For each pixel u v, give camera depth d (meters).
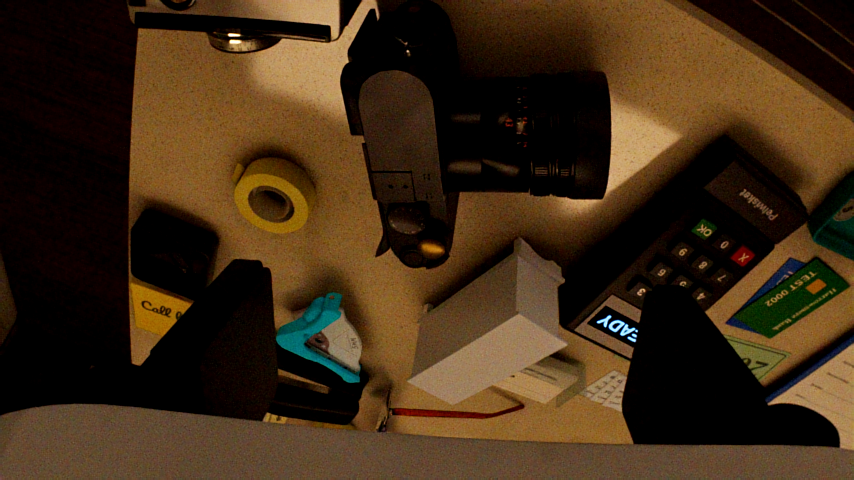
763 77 0.305
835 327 0.442
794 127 0.323
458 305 0.441
